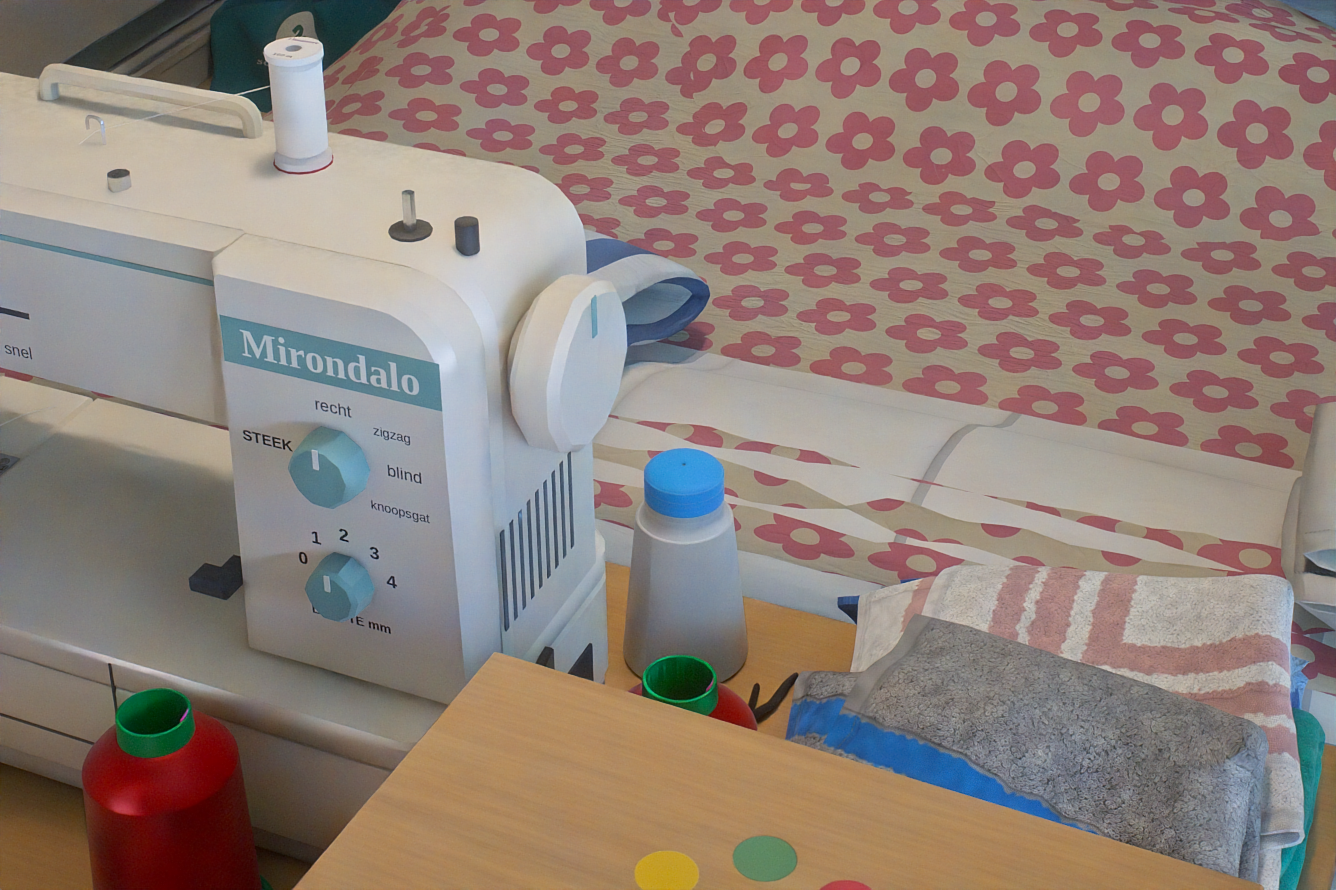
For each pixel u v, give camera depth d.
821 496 1.399
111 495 1.112
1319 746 1.060
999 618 1.060
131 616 1.026
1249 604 1.034
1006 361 1.679
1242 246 1.829
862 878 0.789
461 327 0.895
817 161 1.975
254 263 0.913
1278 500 1.403
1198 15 1.993
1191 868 0.789
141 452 1.145
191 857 0.918
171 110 1.044
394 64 2.157
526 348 0.908
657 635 1.106
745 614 1.166
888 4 2.062
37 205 0.964
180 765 0.913
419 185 0.970
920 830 0.809
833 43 2.054
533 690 0.882
